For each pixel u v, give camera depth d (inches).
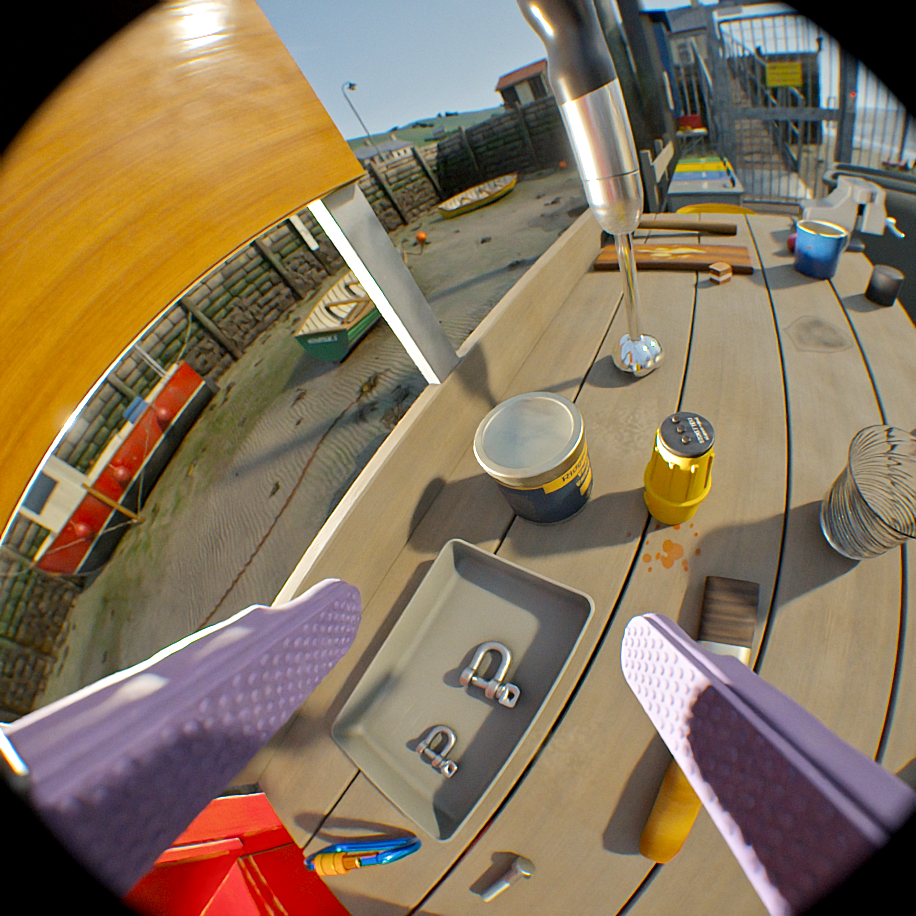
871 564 5.32
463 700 8.63
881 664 3.82
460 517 13.11
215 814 6.85
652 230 22.80
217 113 3.52
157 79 2.14
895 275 7.27
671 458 7.19
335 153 6.13
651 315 15.77
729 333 12.70
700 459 6.77
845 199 9.94
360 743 8.28
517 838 5.43
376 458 11.84
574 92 5.17
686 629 7.43
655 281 17.64
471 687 8.82
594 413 13.45
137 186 3.14
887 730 2.80
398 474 12.16
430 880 5.01
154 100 2.39
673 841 3.64
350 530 10.91
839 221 11.42
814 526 6.95
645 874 3.64
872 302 9.20
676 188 43.24
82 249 2.84
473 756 7.39
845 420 7.84
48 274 2.48
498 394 16.16
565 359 16.29
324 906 5.87
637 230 23.71
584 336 16.85
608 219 8.47
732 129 60.39
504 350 15.69
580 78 4.74
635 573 9.07
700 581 8.00
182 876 3.69
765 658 5.87
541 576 8.99
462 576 11.37
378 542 12.09
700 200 40.37
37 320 2.58
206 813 6.60
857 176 16.27
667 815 4.15
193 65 2.45
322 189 6.37
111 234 3.18
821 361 9.51
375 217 8.47
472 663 8.90
